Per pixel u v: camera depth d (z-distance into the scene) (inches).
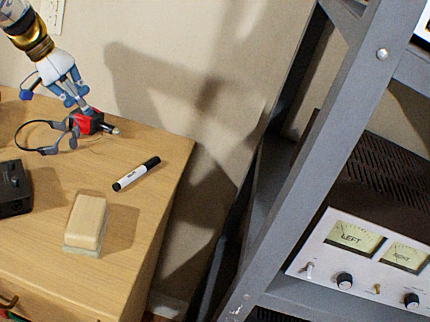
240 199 38.26
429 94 10.63
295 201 15.01
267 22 26.50
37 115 31.61
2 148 27.26
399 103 28.08
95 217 22.65
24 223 22.77
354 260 18.47
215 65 30.06
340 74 11.91
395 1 8.85
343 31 13.30
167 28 28.51
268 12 25.90
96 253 22.24
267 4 25.45
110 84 33.20
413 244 16.90
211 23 27.53
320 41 26.50
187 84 31.81
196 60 30.08
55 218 23.82
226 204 40.12
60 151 28.77
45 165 27.16
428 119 28.14
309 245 18.39
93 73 32.68
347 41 12.33
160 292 53.53
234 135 34.35
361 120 11.98
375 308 20.59
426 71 10.13
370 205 18.01
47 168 26.98
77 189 26.25
